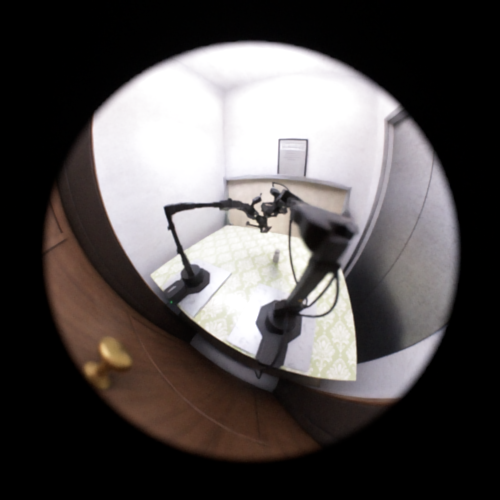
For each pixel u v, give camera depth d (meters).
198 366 0.363
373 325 0.347
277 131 0.669
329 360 0.235
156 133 0.331
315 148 0.632
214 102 0.488
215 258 0.798
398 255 0.301
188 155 0.656
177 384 0.129
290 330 0.338
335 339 0.300
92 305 0.076
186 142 0.570
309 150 0.669
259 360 0.245
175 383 0.128
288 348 0.301
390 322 0.232
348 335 0.295
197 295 0.502
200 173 0.857
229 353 0.736
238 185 1.084
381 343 0.221
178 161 0.607
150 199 0.541
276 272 0.677
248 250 0.893
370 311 0.428
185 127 0.476
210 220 1.215
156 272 0.635
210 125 0.648
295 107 0.440
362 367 0.223
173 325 0.595
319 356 0.260
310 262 0.162
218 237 1.103
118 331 0.117
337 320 0.371
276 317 0.342
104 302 0.131
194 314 0.412
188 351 0.501
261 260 0.782
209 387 0.211
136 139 0.246
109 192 0.261
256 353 0.288
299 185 0.830
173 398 0.074
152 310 0.440
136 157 0.317
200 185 0.917
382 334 0.247
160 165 0.497
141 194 0.466
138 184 0.418
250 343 0.326
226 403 0.150
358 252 0.762
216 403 0.131
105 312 0.112
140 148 0.306
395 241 0.334
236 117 0.680
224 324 0.401
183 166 0.669
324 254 0.133
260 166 0.960
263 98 0.458
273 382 0.509
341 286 0.540
